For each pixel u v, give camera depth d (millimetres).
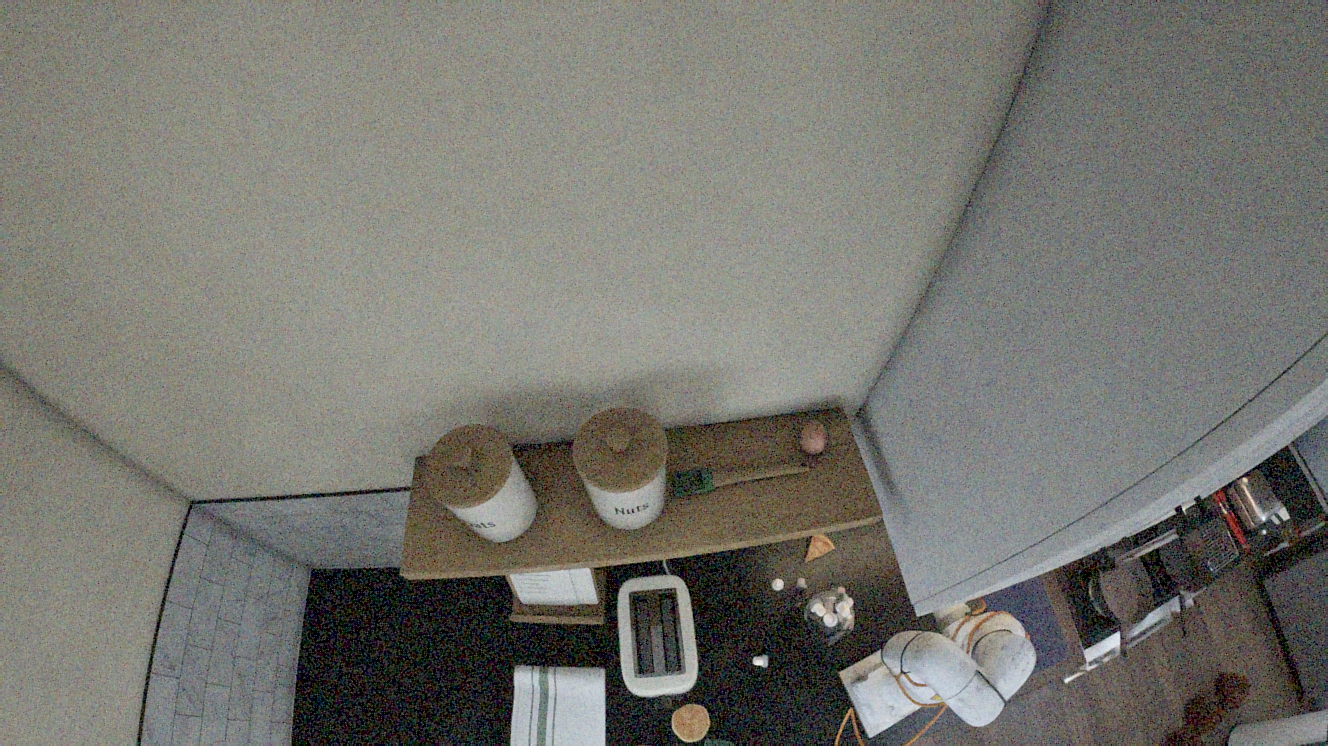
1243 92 128
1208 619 1573
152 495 638
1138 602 946
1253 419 165
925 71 308
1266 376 154
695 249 450
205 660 668
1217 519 1084
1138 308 249
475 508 510
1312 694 1008
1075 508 326
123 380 434
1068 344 325
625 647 871
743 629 1056
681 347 570
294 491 751
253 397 520
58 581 390
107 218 266
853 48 294
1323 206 101
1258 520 970
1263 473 1067
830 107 336
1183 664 1471
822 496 650
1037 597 1032
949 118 344
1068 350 326
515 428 668
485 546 611
